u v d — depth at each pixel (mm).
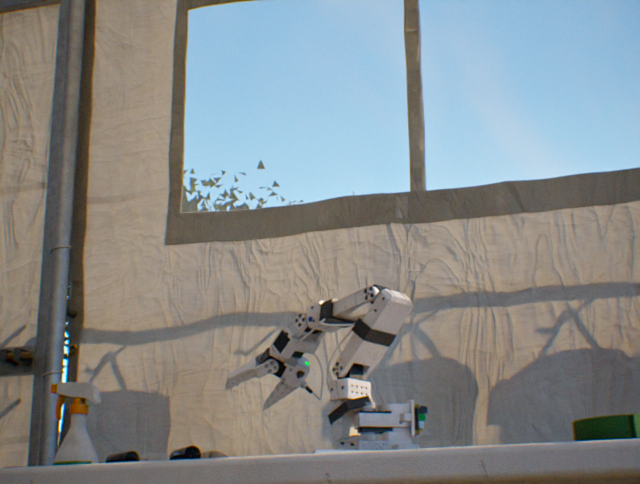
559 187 2263
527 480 1376
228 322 2396
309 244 2365
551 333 2188
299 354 1747
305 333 1751
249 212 2443
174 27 2621
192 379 2377
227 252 2423
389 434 1609
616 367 2134
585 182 2249
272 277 2391
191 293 2414
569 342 2175
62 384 2189
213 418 2343
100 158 2575
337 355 2280
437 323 2264
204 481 1487
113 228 2520
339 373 1643
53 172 2569
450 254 2295
